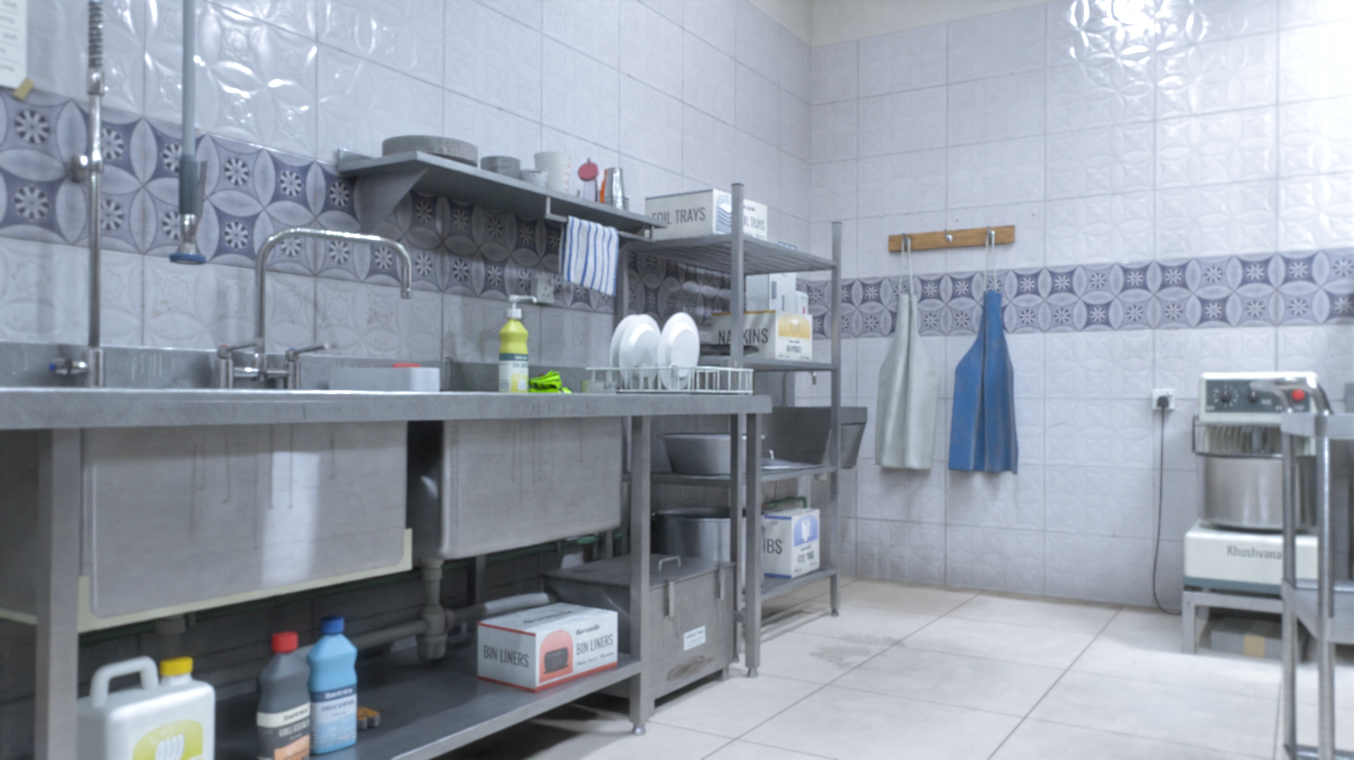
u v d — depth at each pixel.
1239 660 3.535
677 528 3.624
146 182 2.226
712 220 3.563
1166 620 4.165
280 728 1.842
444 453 2.149
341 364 2.637
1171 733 2.754
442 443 2.150
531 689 2.405
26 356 1.991
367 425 1.948
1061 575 4.580
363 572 1.944
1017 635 3.877
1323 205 4.079
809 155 5.212
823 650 3.624
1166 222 4.372
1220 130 4.270
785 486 4.971
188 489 1.637
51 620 1.428
